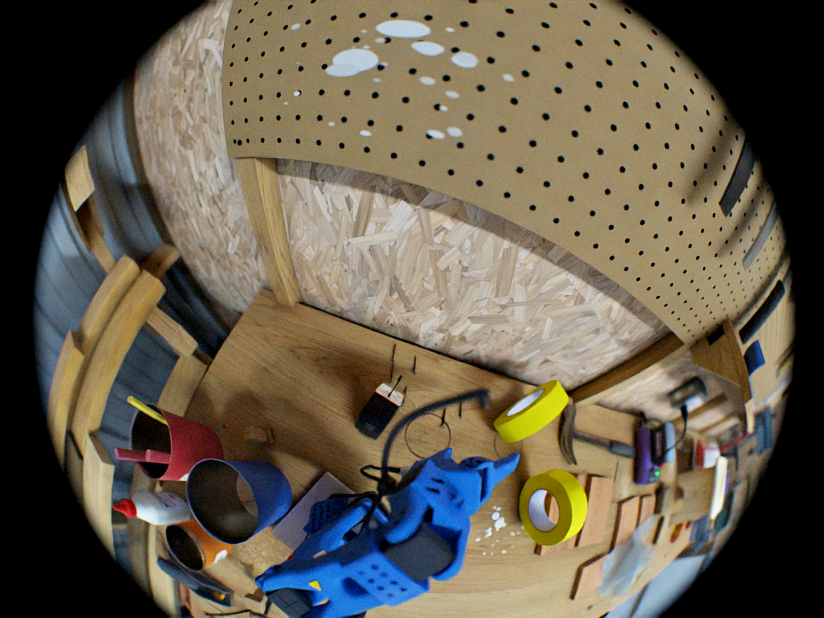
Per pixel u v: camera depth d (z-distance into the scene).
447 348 0.469
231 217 0.317
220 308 0.706
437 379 0.425
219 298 0.631
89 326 0.120
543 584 0.207
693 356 0.183
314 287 0.424
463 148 0.146
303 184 0.247
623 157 0.098
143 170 0.209
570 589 0.185
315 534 0.143
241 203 0.287
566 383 0.459
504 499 0.319
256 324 0.397
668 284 0.155
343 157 0.172
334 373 0.388
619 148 0.095
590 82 0.066
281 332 0.403
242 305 0.607
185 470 0.158
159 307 0.299
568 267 0.244
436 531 0.115
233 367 0.341
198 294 0.684
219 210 0.306
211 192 0.272
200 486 0.151
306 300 0.471
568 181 0.137
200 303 0.756
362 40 0.080
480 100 0.111
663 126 0.055
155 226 0.389
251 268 0.431
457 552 0.094
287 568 0.081
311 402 0.351
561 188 0.144
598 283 0.243
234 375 0.335
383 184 0.231
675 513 0.242
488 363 0.475
